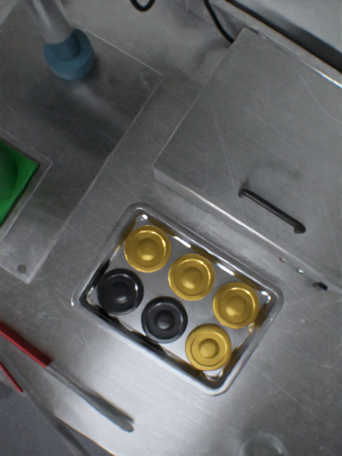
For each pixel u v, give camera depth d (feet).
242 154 1.872
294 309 2.209
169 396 2.185
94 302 2.194
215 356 2.152
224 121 1.879
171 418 2.179
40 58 2.218
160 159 1.870
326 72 1.892
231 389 2.188
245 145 1.874
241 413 2.182
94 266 2.134
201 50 2.273
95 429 2.174
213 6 2.089
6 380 2.185
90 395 2.137
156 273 2.202
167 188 2.236
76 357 2.193
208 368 2.146
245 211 1.860
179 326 2.159
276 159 1.872
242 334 2.189
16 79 2.212
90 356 2.193
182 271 2.172
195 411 2.181
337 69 2.148
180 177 1.866
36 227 2.175
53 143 2.196
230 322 2.158
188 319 2.192
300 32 2.048
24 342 2.169
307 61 1.892
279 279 2.216
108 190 2.235
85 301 2.178
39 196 2.183
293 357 2.197
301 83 1.889
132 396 2.184
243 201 1.862
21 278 2.162
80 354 2.194
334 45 1.979
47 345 2.195
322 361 2.196
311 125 1.880
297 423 2.179
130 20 2.280
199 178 1.866
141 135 2.249
